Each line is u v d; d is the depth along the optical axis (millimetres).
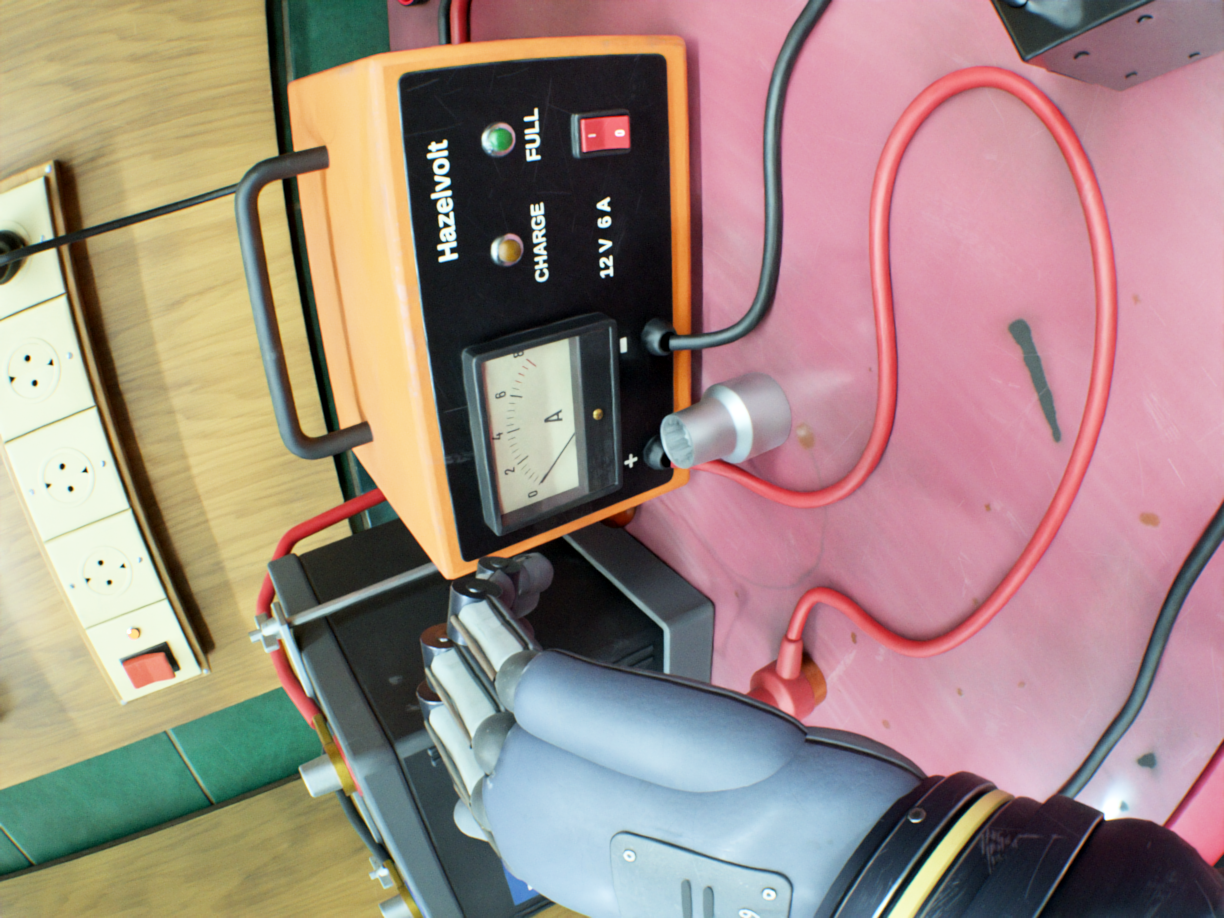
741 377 284
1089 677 192
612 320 267
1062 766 207
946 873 106
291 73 477
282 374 285
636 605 382
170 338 492
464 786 188
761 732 139
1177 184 128
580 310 268
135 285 460
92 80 373
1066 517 189
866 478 253
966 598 231
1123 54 101
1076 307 167
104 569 491
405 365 243
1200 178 122
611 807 146
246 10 416
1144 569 168
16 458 417
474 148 220
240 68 436
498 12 359
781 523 306
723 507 338
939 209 194
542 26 329
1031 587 206
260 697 684
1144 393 156
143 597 520
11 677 493
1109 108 136
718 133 260
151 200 441
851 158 215
